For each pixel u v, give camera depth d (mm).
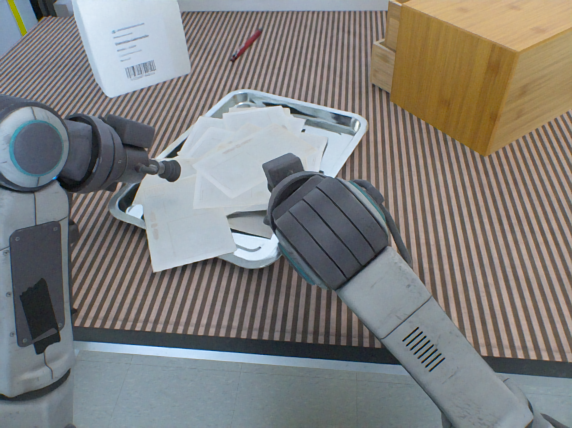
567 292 485
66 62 893
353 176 627
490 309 475
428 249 533
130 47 761
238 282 513
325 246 334
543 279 497
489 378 367
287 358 503
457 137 667
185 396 1266
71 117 433
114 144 430
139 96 795
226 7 1021
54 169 377
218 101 772
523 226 551
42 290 406
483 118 617
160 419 1226
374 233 338
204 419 1220
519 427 371
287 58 864
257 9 1016
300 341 460
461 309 477
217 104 735
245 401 1248
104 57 750
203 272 525
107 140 419
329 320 475
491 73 579
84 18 711
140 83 804
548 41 566
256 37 918
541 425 376
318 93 775
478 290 492
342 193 339
